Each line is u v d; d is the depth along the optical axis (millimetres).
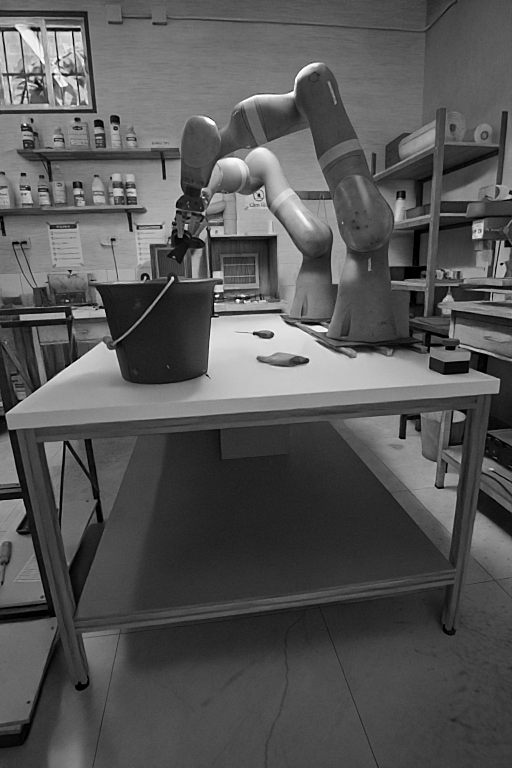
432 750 865
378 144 3001
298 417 906
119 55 2627
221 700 992
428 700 973
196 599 1014
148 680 1047
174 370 978
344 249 3168
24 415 812
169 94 2729
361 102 2909
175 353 963
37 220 2815
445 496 1854
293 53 2767
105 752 881
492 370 2456
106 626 981
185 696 1004
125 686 1032
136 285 868
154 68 2676
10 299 2907
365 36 2798
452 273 2496
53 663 1097
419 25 2825
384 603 1273
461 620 1197
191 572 1107
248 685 1029
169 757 870
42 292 2598
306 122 1303
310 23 2713
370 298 1287
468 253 2598
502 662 1059
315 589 1036
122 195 2711
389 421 2774
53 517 899
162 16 2569
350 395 898
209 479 1603
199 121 1279
